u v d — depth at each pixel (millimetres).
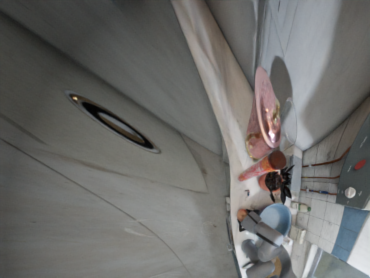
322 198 663
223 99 373
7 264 807
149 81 585
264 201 653
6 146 707
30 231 781
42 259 824
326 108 435
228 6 348
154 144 782
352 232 520
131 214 830
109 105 734
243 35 362
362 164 285
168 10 397
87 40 583
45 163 729
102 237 839
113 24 490
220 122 372
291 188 627
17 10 631
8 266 811
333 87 399
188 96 542
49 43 692
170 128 797
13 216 758
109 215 811
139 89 653
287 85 393
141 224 860
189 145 838
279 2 293
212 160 916
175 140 808
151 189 818
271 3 299
